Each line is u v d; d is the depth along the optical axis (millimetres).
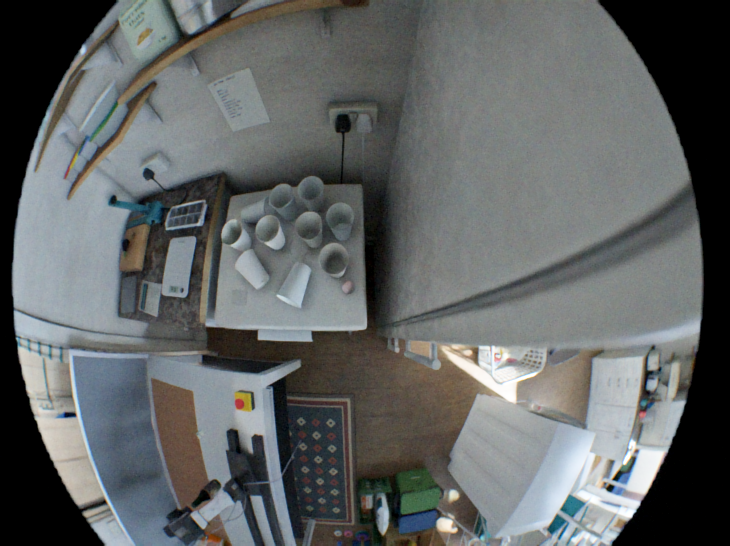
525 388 1434
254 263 680
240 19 158
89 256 431
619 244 56
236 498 497
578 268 94
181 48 154
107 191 504
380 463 1339
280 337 716
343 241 767
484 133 181
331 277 742
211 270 758
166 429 690
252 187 918
